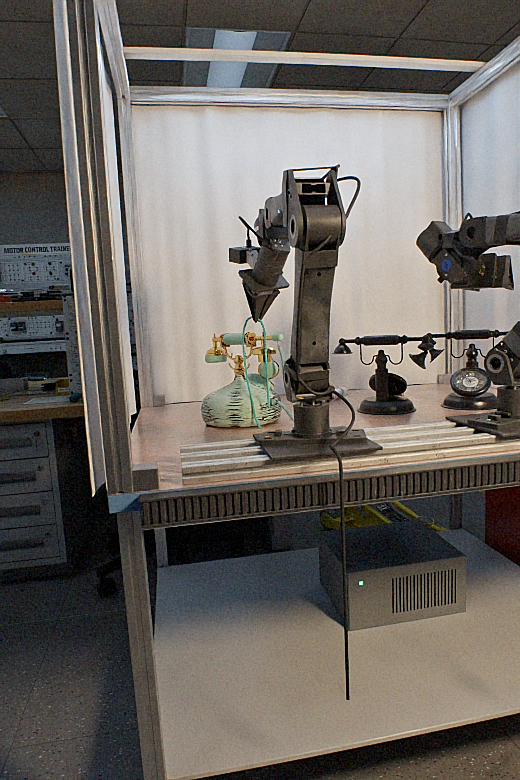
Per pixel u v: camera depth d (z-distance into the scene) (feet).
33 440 6.635
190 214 5.522
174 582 5.324
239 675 3.823
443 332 6.217
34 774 3.858
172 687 3.726
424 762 3.797
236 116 5.494
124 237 16.594
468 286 3.682
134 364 7.570
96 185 2.403
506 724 4.104
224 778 3.761
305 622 4.474
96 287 2.426
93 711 4.520
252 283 3.674
